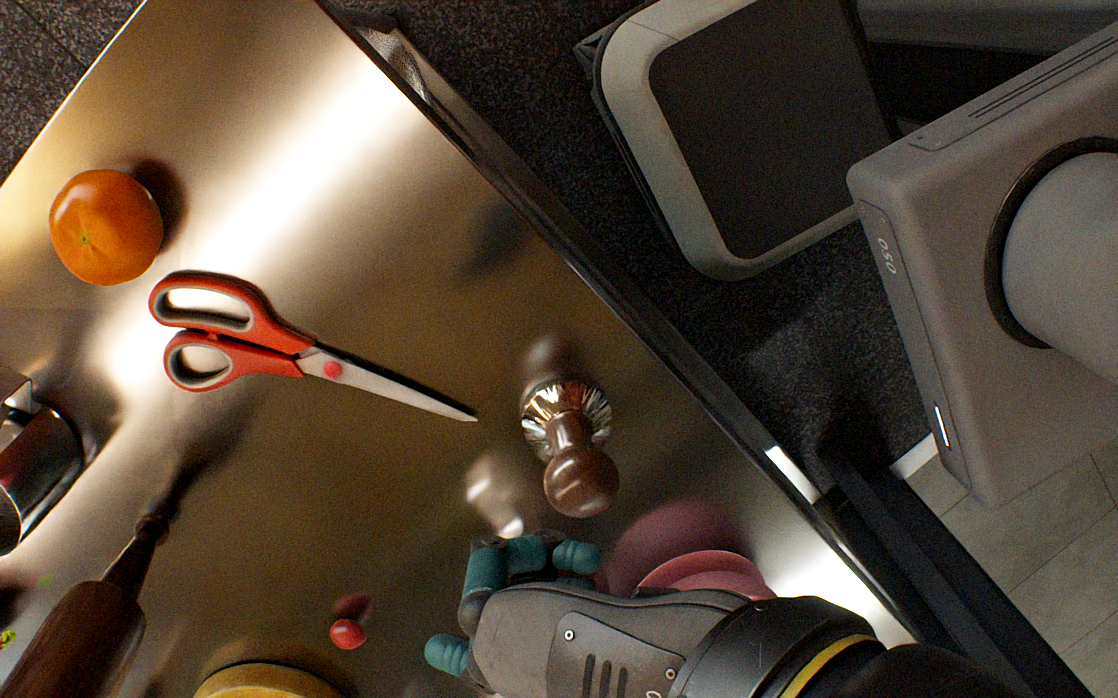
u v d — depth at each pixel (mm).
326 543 511
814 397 1473
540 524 523
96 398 449
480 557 255
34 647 340
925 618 1262
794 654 158
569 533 529
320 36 385
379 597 534
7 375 387
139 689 549
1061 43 597
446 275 446
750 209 1046
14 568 493
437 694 579
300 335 446
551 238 462
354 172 416
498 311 458
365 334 454
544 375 478
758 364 1429
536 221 461
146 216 377
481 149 772
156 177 402
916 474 1584
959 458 551
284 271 433
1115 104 426
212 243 421
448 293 450
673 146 1000
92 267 367
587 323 468
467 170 423
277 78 390
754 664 157
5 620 510
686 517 535
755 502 537
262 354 441
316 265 434
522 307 459
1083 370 504
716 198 1034
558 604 208
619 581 552
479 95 1181
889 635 614
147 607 518
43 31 1051
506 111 1196
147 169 400
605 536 533
